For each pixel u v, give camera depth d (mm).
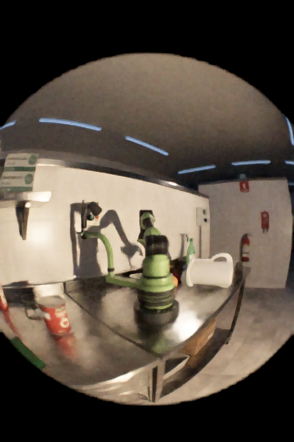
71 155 3269
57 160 793
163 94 1544
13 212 625
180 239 1652
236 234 2989
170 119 2229
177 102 1722
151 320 539
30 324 384
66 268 861
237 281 913
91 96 1436
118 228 1133
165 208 1486
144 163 4428
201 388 560
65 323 420
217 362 937
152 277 586
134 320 571
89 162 3631
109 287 945
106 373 250
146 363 313
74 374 204
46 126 1858
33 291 642
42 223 763
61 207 845
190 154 3712
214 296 749
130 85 1319
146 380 345
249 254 2790
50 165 765
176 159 4103
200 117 2063
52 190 798
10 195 438
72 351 320
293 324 788
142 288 580
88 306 667
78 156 3403
